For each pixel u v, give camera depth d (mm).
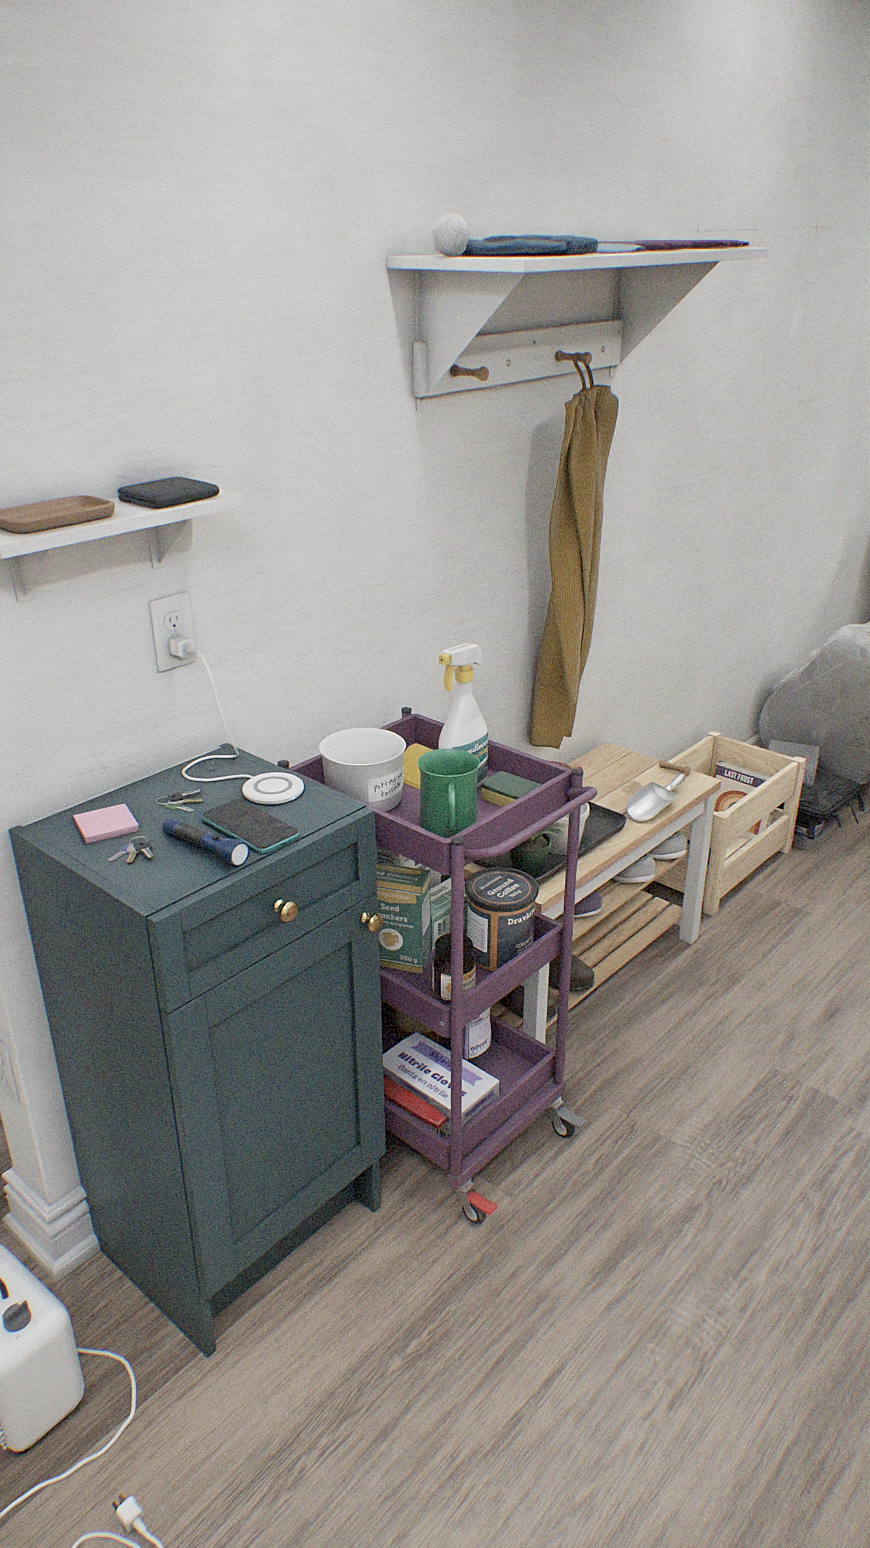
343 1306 1862
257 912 1530
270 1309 1858
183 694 1760
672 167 2319
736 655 3298
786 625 3513
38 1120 1804
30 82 1319
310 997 1678
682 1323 1834
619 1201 2058
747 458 2967
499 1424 1683
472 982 1909
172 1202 1659
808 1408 1707
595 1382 1742
